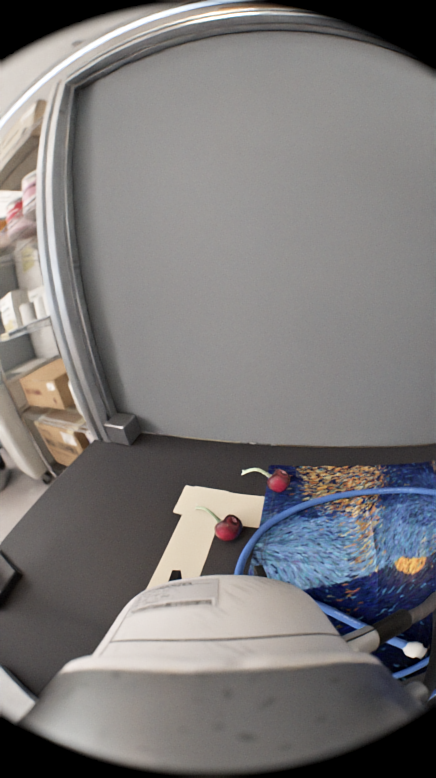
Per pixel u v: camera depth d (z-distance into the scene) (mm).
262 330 227
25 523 180
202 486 241
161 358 276
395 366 197
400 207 119
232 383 266
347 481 211
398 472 199
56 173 151
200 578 59
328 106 76
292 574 135
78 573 139
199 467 270
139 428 343
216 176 159
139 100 105
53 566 139
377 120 65
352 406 235
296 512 191
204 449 300
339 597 104
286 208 161
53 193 162
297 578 131
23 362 1221
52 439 984
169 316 247
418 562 99
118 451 309
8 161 304
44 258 207
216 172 157
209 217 184
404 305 166
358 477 212
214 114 115
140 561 159
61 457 1048
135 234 209
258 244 187
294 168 136
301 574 133
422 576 86
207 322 239
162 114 120
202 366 266
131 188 180
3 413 848
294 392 249
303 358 228
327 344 213
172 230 199
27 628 67
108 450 313
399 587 89
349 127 86
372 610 82
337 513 179
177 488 241
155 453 301
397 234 135
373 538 142
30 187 369
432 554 98
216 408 289
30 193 381
